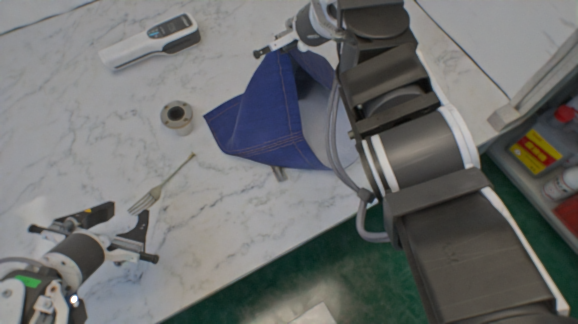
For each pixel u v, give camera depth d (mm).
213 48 866
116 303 628
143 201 686
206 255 661
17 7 857
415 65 310
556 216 1204
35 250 667
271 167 730
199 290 636
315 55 740
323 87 813
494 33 765
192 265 654
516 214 1415
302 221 687
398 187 294
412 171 286
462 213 234
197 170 732
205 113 789
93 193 713
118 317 618
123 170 734
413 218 261
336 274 1325
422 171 285
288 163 697
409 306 1278
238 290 1304
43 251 666
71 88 820
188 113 722
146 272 649
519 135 1220
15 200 708
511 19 716
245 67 841
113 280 644
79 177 728
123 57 791
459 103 796
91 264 443
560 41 648
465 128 274
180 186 718
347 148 747
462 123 275
